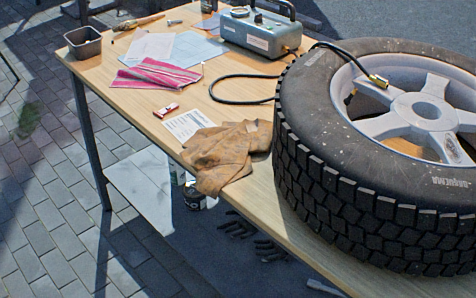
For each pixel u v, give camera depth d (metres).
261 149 0.991
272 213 0.862
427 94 0.921
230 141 1.001
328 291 1.338
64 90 2.683
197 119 1.103
